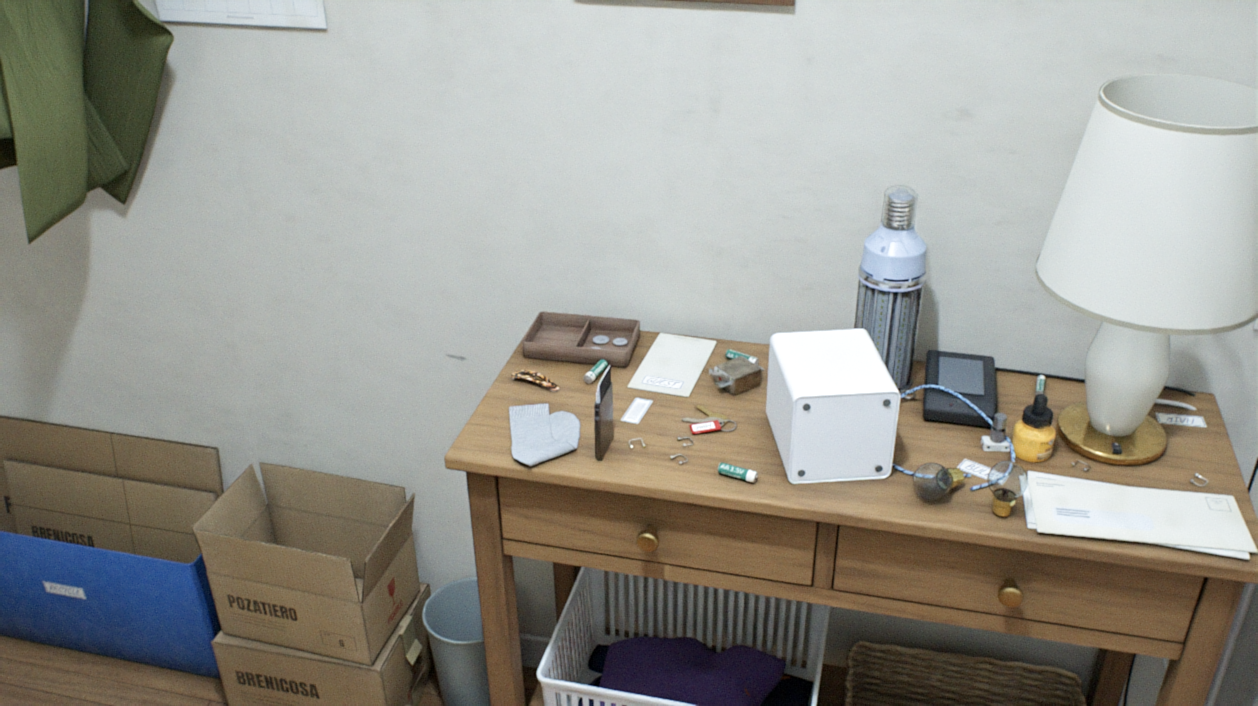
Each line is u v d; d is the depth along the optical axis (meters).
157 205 1.927
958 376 1.577
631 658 1.955
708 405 1.592
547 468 1.472
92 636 2.270
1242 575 1.290
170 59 1.779
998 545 1.351
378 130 1.751
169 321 2.050
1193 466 1.451
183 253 1.965
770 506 1.406
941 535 1.365
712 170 1.648
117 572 2.143
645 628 2.137
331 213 1.848
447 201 1.783
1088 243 1.310
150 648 2.242
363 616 1.932
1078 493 1.398
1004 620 1.437
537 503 1.530
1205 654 1.380
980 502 1.396
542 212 1.751
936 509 1.386
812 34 1.517
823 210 1.637
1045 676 1.863
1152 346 1.394
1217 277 1.259
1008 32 1.454
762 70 1.558
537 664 2.246
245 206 1.883
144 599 2.165
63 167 1.681
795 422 1.389
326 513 2.117
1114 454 1.451
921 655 1.896
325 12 1.675
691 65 1.579
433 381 1.969
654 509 1.485
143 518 2.262
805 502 1.402
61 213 1.710
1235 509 1.365
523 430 1.543
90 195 1.952
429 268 1.854
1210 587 1.331
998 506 1.361
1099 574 1.365
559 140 1.684
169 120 1.836
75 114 1.678
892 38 1.494
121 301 2.055
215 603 2.028
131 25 1.698
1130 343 1.398
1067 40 1.442
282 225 1.884
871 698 1.944
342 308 1.939
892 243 1.509
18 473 2.304
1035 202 1.555
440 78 1.682
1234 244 1.248
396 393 2.003
